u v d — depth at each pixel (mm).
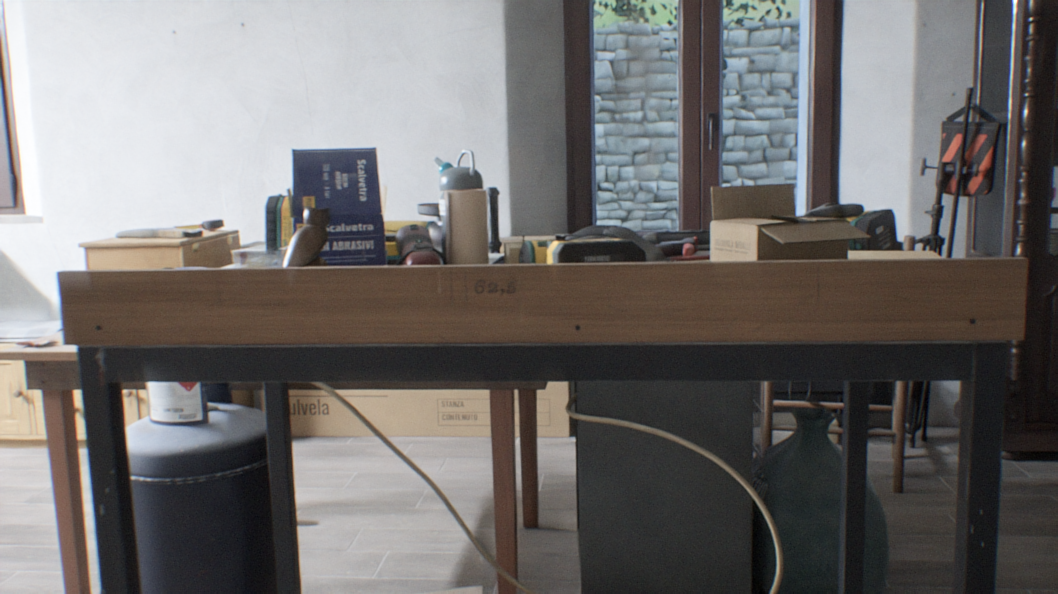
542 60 3999
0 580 2675
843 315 1163
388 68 3899
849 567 1856
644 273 1178
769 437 3262
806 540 2317
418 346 1214
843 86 3981
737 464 2269
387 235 1672
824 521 2313
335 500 3235
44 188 4112
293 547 1964
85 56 4007
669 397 2248
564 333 1198
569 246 1252
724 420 2254
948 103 3722
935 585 2505
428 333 1215
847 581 1860
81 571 2472
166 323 1246
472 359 1210
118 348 1252
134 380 1257
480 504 3165
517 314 1200
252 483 2006
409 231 1574
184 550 1948
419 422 3930
